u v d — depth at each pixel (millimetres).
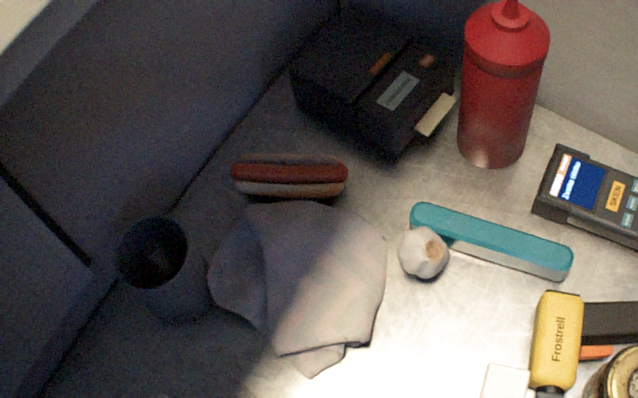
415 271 678
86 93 547
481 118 687
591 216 711
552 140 784
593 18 658
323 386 669
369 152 778
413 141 779
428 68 745
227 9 675
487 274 717
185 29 630
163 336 689
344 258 696
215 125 770
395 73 742
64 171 568
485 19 604
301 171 726
